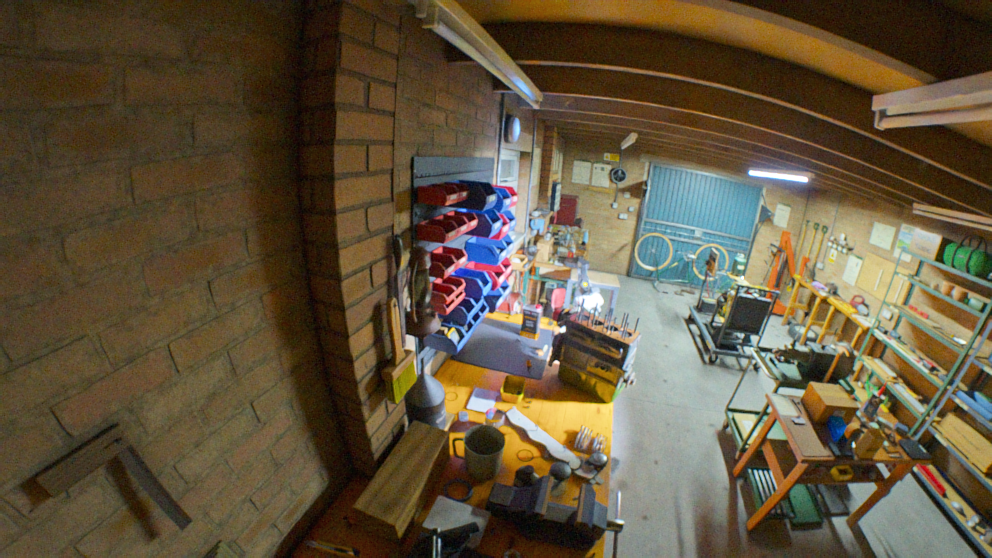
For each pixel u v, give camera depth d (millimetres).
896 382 1903
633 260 5692
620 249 5763
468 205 1324
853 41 319
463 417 1331
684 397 2746
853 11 294
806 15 339
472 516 832
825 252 3769
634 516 1652
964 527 742
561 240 3509
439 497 885
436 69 1075
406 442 1005
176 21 269
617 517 841
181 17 273
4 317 143
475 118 1527
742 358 3097
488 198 1315
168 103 313
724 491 1736
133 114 266
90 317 254
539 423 1331
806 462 1119
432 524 793
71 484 190
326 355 802
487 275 1550
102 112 221
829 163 1617
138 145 288
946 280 1544
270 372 634
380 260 838
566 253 3626
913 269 1994
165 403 379
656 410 2593
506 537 837
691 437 2266
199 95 360
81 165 214
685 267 5488
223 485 486
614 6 769
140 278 333
